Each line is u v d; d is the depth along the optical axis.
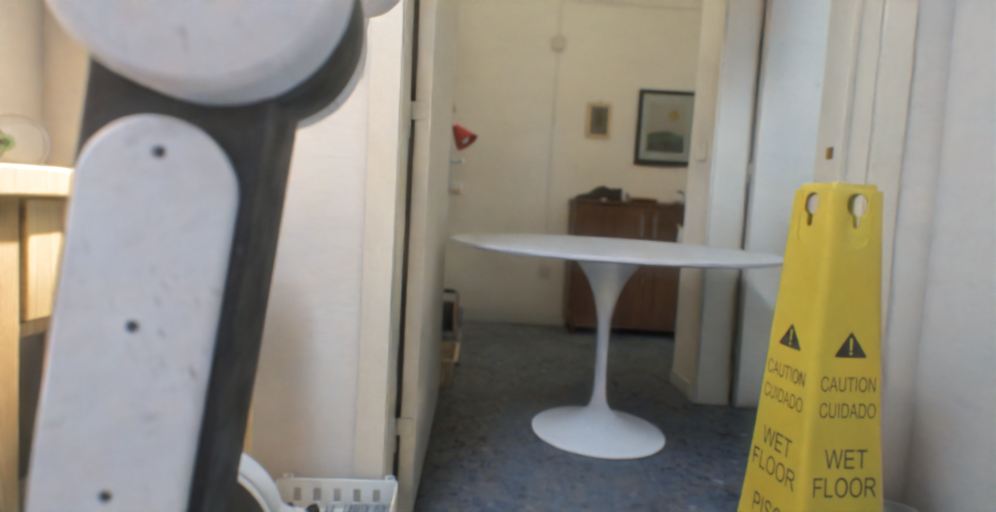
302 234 1.342
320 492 1.387
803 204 1.117
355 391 1.371
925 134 1.346
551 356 3.391
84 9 0.292
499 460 1.977
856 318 1.055
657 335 4.153
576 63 4.183
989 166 1.218
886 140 1.334
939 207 1.344
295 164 1.331
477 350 3.431
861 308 1.056
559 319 4.304
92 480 0.341
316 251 1.346
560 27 4.163
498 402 2.551
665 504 1.750
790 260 1.132
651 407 2.608
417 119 1.477
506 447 2.086
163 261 0.338
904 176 1.352
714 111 2.635
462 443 2.098
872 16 1.356
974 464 1.216
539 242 2.146
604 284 2.180
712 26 2.751
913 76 1.336
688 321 2.841
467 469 1.898
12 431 0.587
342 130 1.327
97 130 0.338
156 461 0.346
